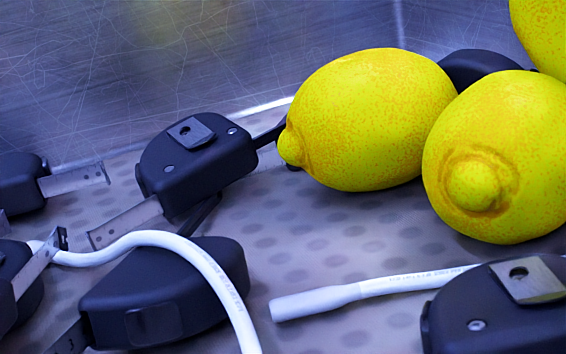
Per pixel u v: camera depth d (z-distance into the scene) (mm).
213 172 436
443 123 340
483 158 318
